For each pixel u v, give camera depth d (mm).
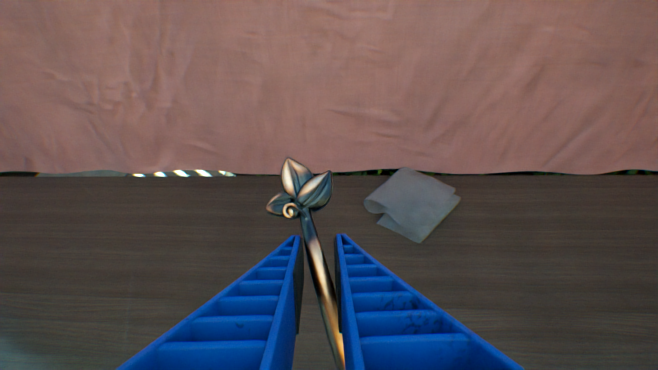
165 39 479
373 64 480
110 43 484
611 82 460
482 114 503
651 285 399
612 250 439
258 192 567
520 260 437
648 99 474
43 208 569
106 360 372
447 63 466
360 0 429
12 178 640
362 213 517
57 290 444
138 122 562
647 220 473
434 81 485
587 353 347
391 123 539
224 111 533
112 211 553
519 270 426
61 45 487
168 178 610
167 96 535
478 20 427
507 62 455
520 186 540
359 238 481
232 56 477
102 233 517
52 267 473
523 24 425
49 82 535
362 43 462
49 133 588
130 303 424
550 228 473
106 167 637
